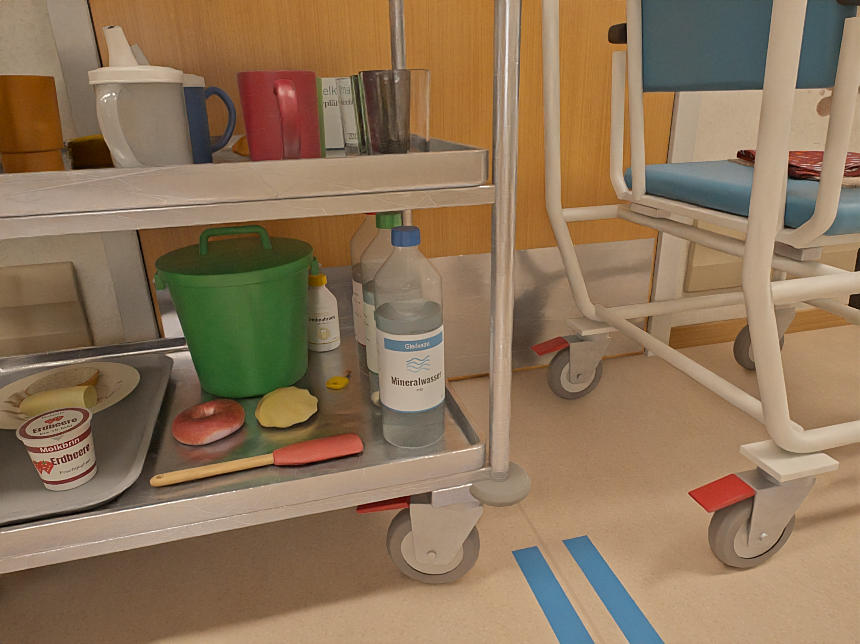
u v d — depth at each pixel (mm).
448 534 742
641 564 812
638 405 1224
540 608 747
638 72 928
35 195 468
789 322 1322
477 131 1154
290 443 730
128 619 747
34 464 634
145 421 781
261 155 568
